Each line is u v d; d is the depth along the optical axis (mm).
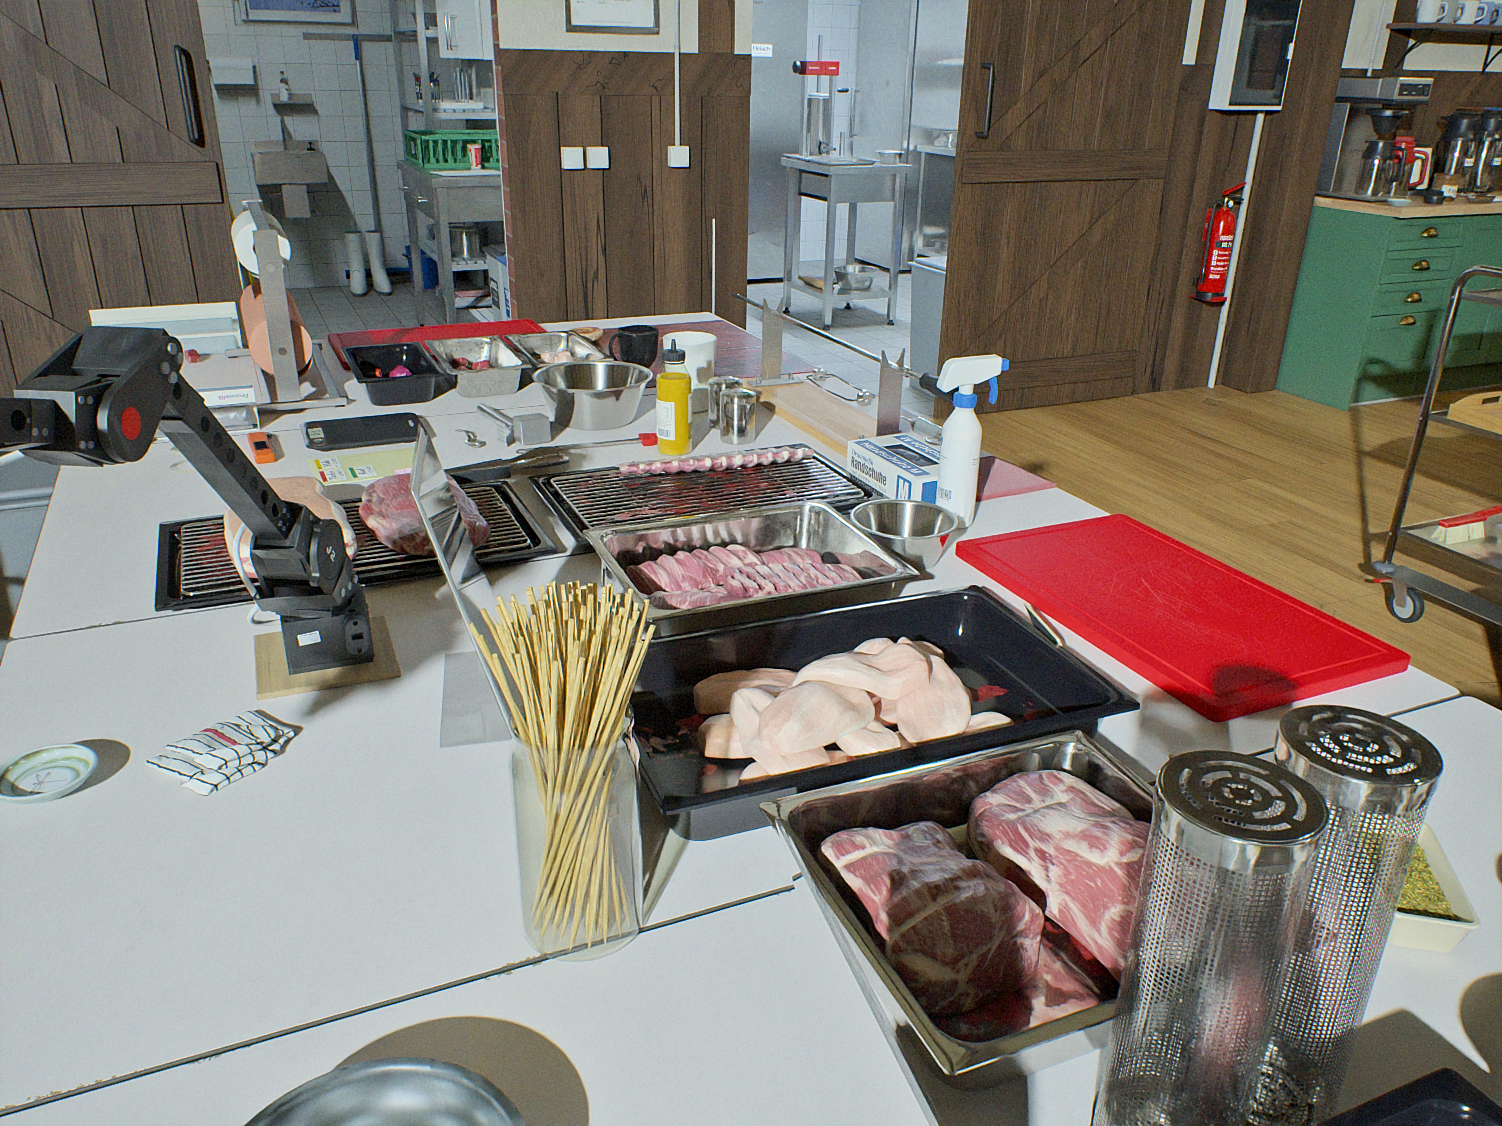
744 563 1603
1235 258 5337
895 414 2127
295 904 993
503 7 3699
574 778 896
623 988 911
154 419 949
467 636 1457
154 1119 791
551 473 2012
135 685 1329
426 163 5673
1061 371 5130
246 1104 804
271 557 1256
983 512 1897
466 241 6533
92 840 1068
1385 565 3208
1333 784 677
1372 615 3275
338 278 7572
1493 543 3127
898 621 1429
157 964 925
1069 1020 804
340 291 7420
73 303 3480
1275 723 1300
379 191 7476
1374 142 5023
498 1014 883
